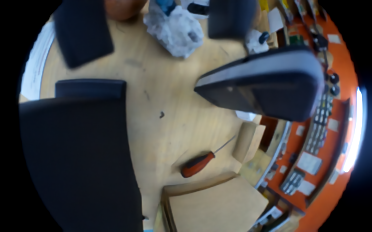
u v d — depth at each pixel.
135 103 0.091
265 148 1.057
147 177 0.120
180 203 0.106
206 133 0.149
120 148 0.069
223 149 0.185
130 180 0.083
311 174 0.395
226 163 0.211
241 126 0.195
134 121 0.095
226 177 0.211
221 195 0.138
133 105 0.090
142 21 0.065
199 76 0.117
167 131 0.117
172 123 0.117
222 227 0.070
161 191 0.141
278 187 0.789
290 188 0.554
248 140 0.172
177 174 0.145
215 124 0.153
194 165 0.131
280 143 0.707
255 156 0.975
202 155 0.159
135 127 0.097
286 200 0.548
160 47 0.086
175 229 0.064
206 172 0.182
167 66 0.096
